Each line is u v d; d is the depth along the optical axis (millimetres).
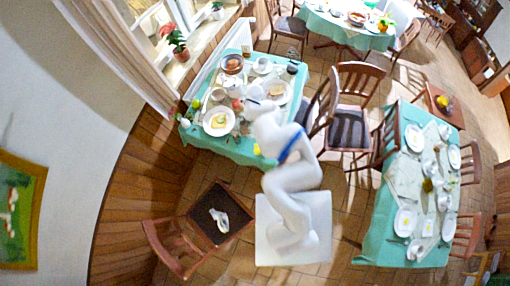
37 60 253
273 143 491
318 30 1601
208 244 1083
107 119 701
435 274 926
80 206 574
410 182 836
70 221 497
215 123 1093
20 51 163
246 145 1034
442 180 789
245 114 724
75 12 294
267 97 1136
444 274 868
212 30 1320
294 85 1163
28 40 181
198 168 1772
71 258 448
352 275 1209
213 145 1064
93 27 401
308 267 1312
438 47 2283
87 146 606
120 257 872
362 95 1256
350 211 1474
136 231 1061
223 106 1123
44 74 305
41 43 243
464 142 1498
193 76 1325
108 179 772
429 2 1762
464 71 2009
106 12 423
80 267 496
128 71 665
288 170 478
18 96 208
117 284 796
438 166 833
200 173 1750
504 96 1435
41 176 340
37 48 234
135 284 1029
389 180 943
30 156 293
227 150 1041
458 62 2113
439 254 584
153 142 1108
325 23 1493
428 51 2223
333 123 1333
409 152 909
